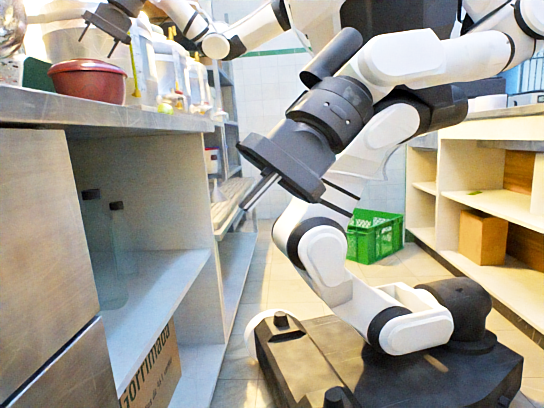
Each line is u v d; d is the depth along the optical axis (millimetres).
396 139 723
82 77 491
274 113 2965
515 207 1320
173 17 932
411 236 2268
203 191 982
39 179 293
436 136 1707
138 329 595
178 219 1007
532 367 1054
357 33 436
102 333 374
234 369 1128
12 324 256
